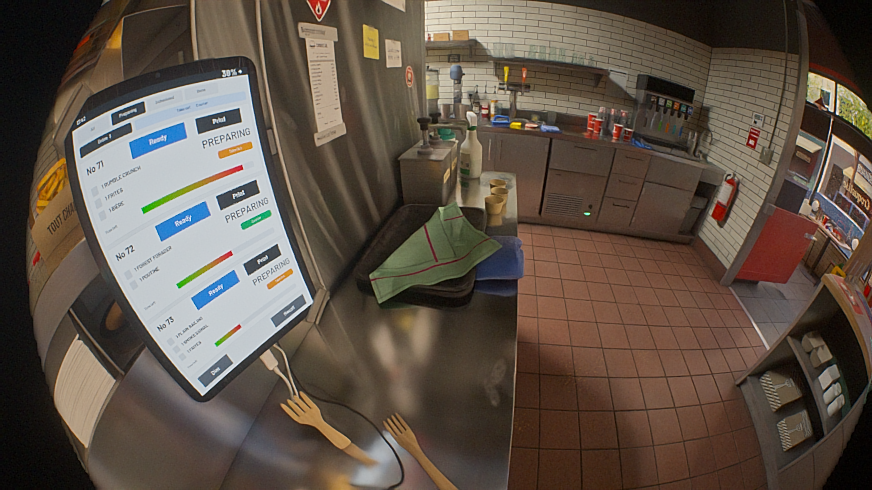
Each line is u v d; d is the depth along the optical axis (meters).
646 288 1.791
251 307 0.176
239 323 0.166
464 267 0.550
